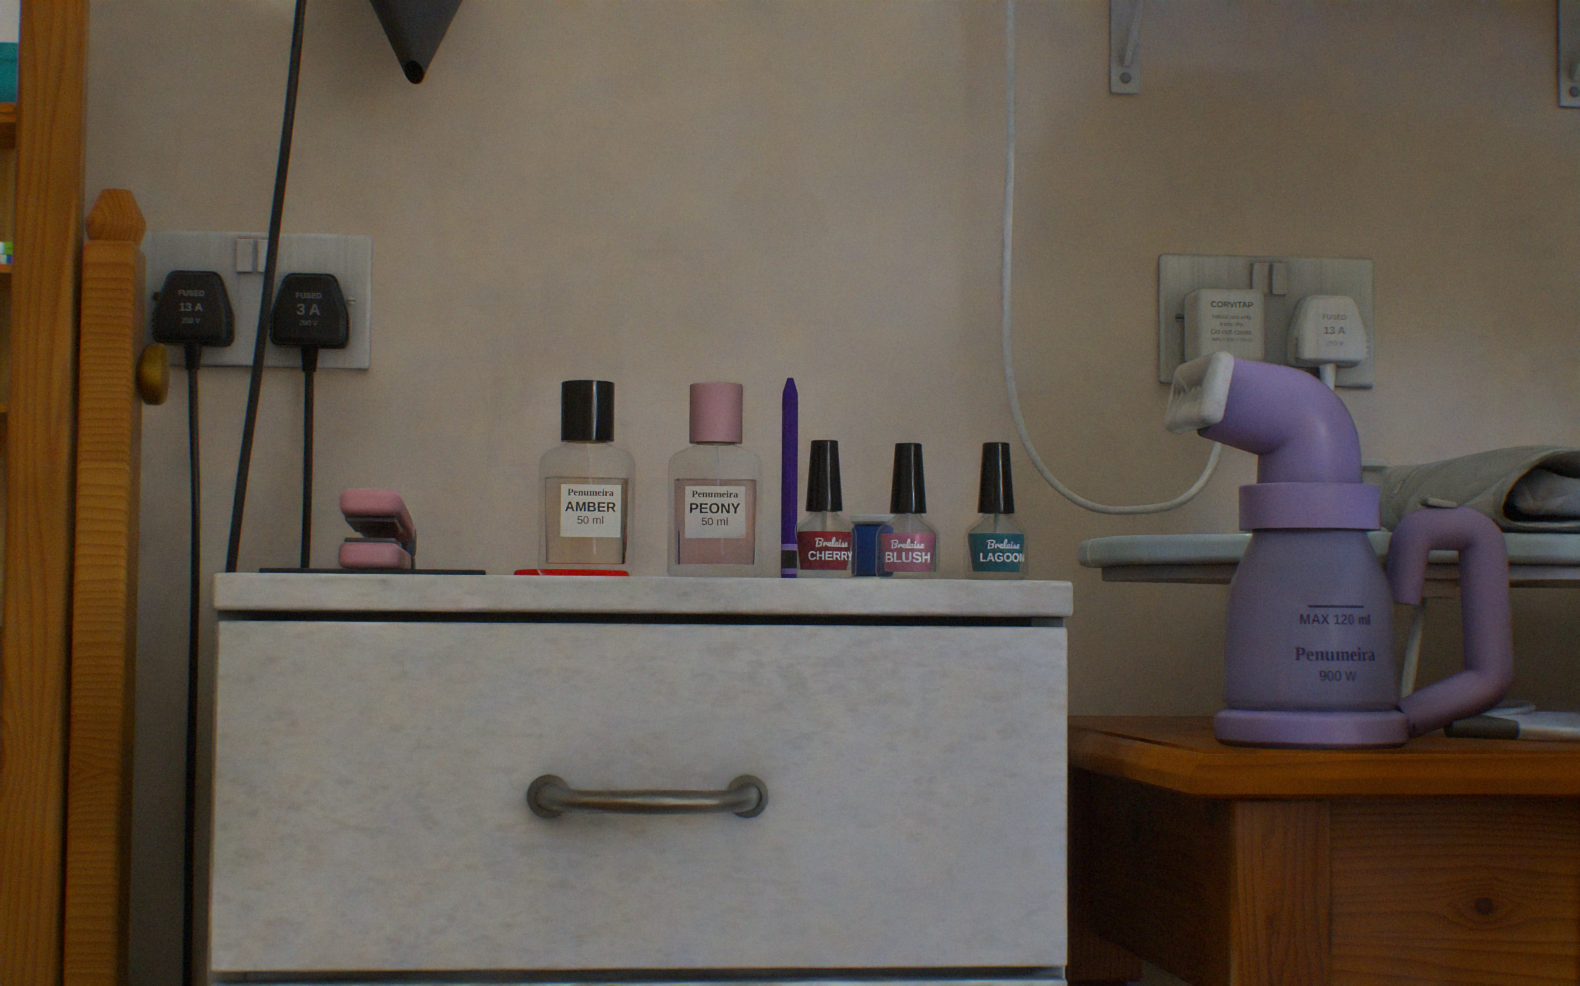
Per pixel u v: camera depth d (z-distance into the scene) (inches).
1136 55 66.76
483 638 48.48
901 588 49.40
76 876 52.93
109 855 53.03
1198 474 66.34
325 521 63.86
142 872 62.81
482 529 64.26
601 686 48.65
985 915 49.15
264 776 47.87
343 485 63.97
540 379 64.67
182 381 63.71
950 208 66.11
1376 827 48.58
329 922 47.82
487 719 48.38
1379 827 48.58
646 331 65.04
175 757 63.08
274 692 47.99
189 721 61.82
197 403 62.83
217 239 63.68
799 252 65.61
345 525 63.90
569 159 65.13
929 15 66.39
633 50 65.50
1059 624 50.48
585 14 65.43
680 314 65.17
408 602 48.37
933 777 49.22
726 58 65.74
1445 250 67.46
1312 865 47.99
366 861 47.96
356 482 64.01
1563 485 53.50
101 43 64.06
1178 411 49.92
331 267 63.94
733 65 65.75
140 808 62.91
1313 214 67.14
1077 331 66.25
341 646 48.18
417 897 48.02
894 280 65.82
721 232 65.42
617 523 50.13
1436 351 67.25
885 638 49.30
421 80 63.00
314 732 48.02
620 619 62.75
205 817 63.06
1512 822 48.87
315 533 63.81
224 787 47.78
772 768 48.90
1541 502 53.55
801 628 49.15
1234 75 67.17
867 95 66.07
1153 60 66.96
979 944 49.10
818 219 65.72
